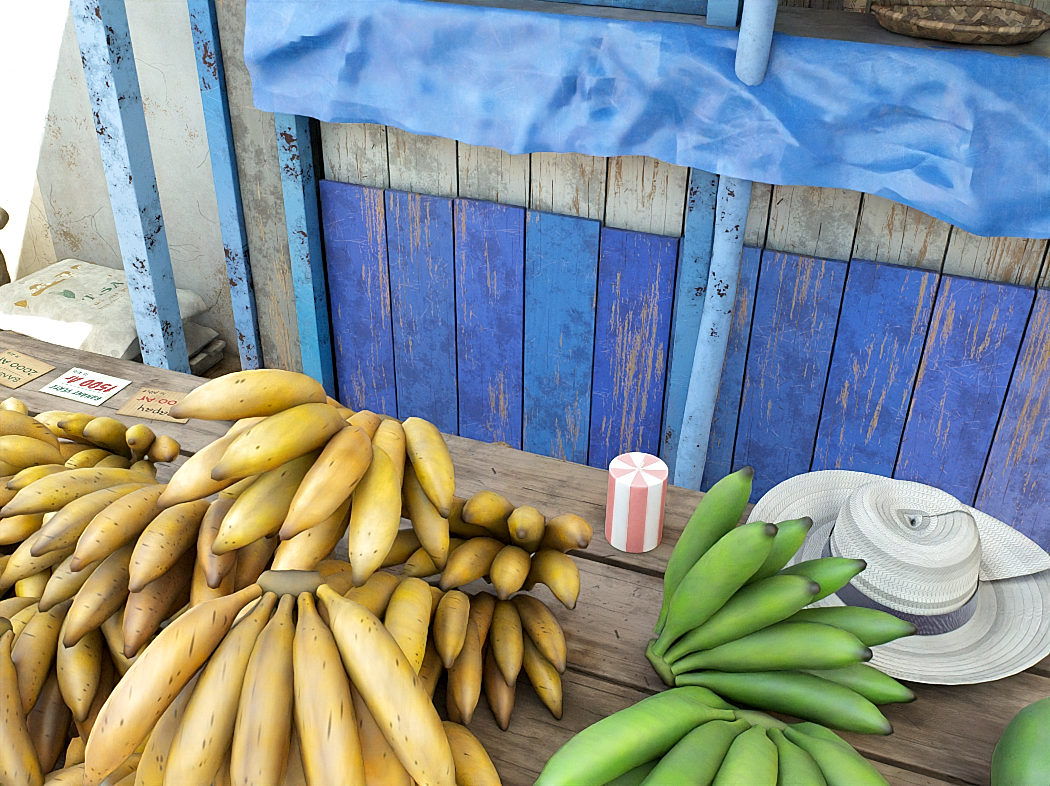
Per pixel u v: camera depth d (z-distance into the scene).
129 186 2.734
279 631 0.693
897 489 1.219
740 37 1.912
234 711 0.667
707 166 2.015
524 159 2.393
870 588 1.149
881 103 1.887
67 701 0.839
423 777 0.650
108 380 1.586
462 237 2.517
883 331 2.252
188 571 0.885
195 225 3.301
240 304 2.789
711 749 0.784
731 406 2.480
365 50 2.223
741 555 0.927
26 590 1.076
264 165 2.567
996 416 2.256
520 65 2.112
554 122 2.115
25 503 0.887
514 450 1.446
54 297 3.166
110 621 0.875
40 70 3.221
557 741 1.023
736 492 0.995
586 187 2.370
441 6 2.140
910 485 1.223
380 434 0.996
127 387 1.573
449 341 2.683
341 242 2.655
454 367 2.718
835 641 0.939
